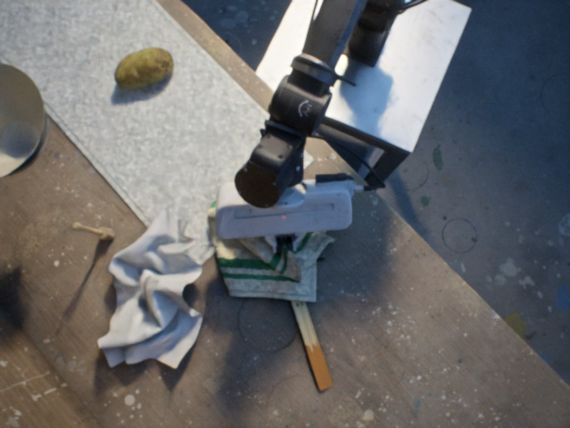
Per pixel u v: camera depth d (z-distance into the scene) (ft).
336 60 1.411
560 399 2.056
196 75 2.310
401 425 2.038
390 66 2.601
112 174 2.221
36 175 2.233
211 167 2.228
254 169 1.445
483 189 5.243
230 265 2.096
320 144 2.261
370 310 2.125
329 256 2.167
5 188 2.221
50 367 2.047
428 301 2.132
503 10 5.636
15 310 2.121
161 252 2.082
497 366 2.082
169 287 1.887
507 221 5.180
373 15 2.187
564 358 4.922
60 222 2.193
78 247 2.172
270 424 2.038
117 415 2.043
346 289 2.141
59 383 2.009
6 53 2.332
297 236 1.986
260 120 2.269
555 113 5.404
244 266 2.097
